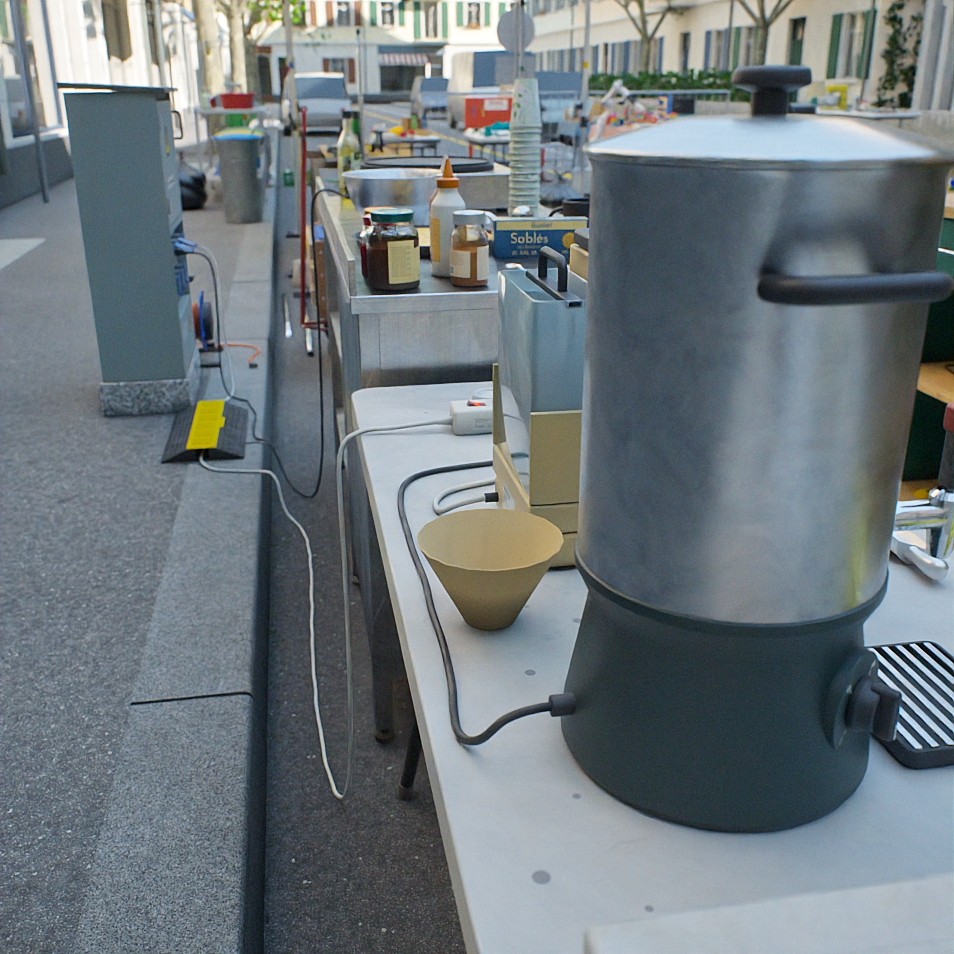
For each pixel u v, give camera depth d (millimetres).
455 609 951
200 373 3944
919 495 2867
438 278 1794
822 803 669
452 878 677
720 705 644
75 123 3183
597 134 11200
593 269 626
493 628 911
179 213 3667
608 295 607
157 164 3266
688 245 552
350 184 2344
